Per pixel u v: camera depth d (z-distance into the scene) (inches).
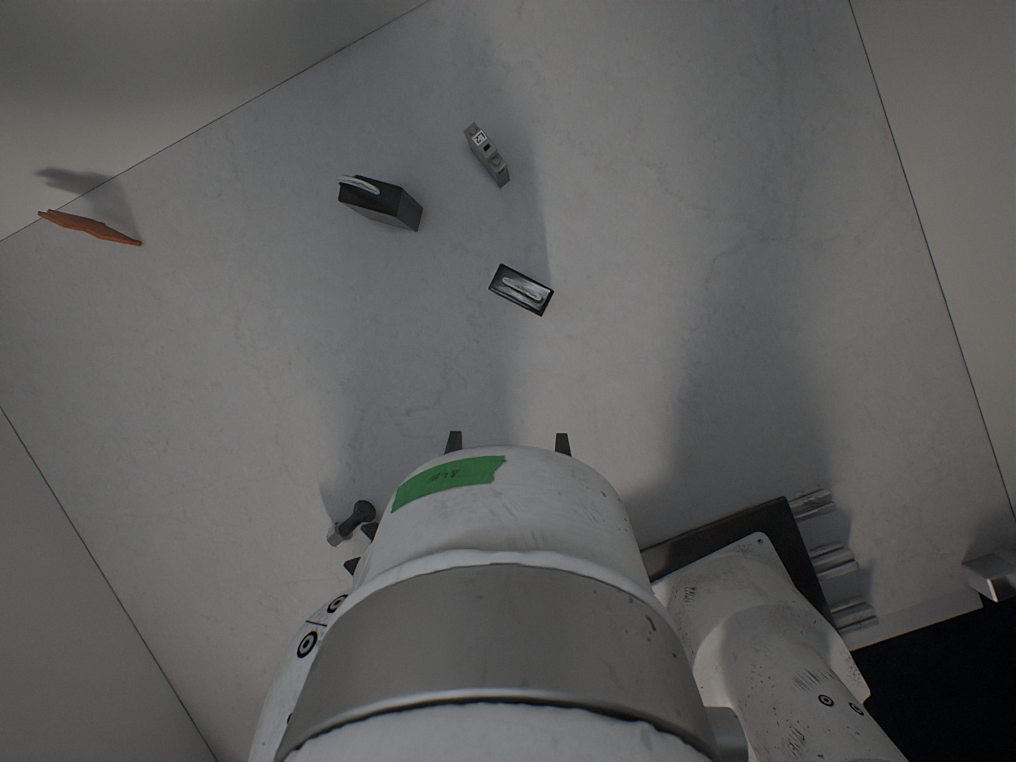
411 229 15.14
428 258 15.77
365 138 15.27
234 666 18.87
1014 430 14.57
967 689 51.61
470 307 15.96
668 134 14.71
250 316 16.47
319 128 15.30
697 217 15.06
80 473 17.86
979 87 11.46
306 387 16.77
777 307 15.36
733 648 12.92
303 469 17.29
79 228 14.38
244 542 17.93
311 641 5.60
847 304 15.22
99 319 16.81
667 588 15.89
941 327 15.16
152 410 17.27
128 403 17.28
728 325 15.55
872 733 9.75
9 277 16.76
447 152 15.19
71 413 17.48
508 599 2.55
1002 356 13.90
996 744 52.48
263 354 16.66
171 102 13.92
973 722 52.21
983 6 10.68
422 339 16.24
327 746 2.11
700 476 16.45
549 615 2.49
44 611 16.29
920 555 16.44
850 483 16.17
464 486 4.20
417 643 2.38
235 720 19.29
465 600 2.55
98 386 17.24
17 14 9.88
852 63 14.09
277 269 16.14
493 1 14.39
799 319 15.38
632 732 2.09
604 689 2.22
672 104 14.56
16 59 10.76
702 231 15.12
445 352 16.26
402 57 14.80
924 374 15.43
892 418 15.73
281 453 17.24
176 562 18.25
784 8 13.96
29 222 16.26
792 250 15.05
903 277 14.99
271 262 16.11
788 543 15.58
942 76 12.18
